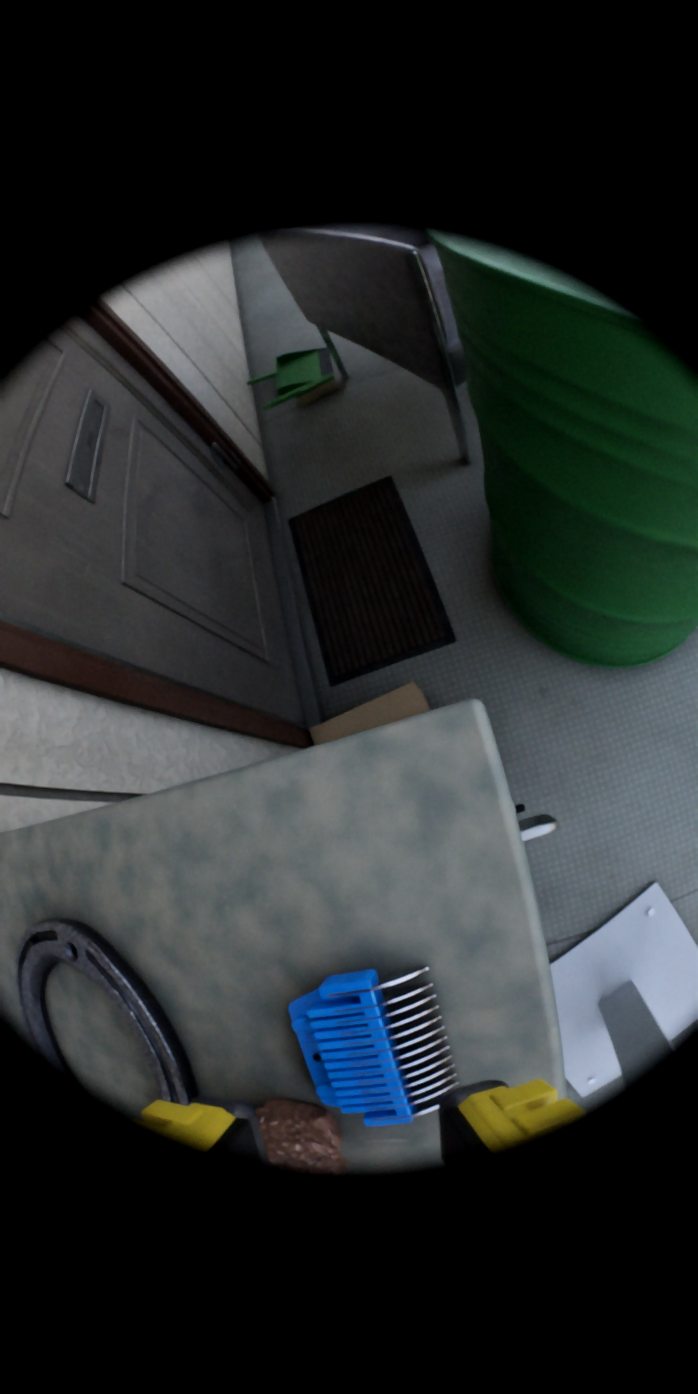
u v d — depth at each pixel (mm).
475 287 303
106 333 638
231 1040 127
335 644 1205
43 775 380
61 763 408
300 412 1447
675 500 379
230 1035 127
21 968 158
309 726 1168
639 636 771
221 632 876
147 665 633
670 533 438
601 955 839
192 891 142
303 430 1420
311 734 1045
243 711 818
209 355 1184
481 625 1099
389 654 1152
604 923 867
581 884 906
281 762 141
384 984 107
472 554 1141
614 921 849
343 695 1180
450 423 1242
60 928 148
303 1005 115
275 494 1389
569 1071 778
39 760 380
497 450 574
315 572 1269
